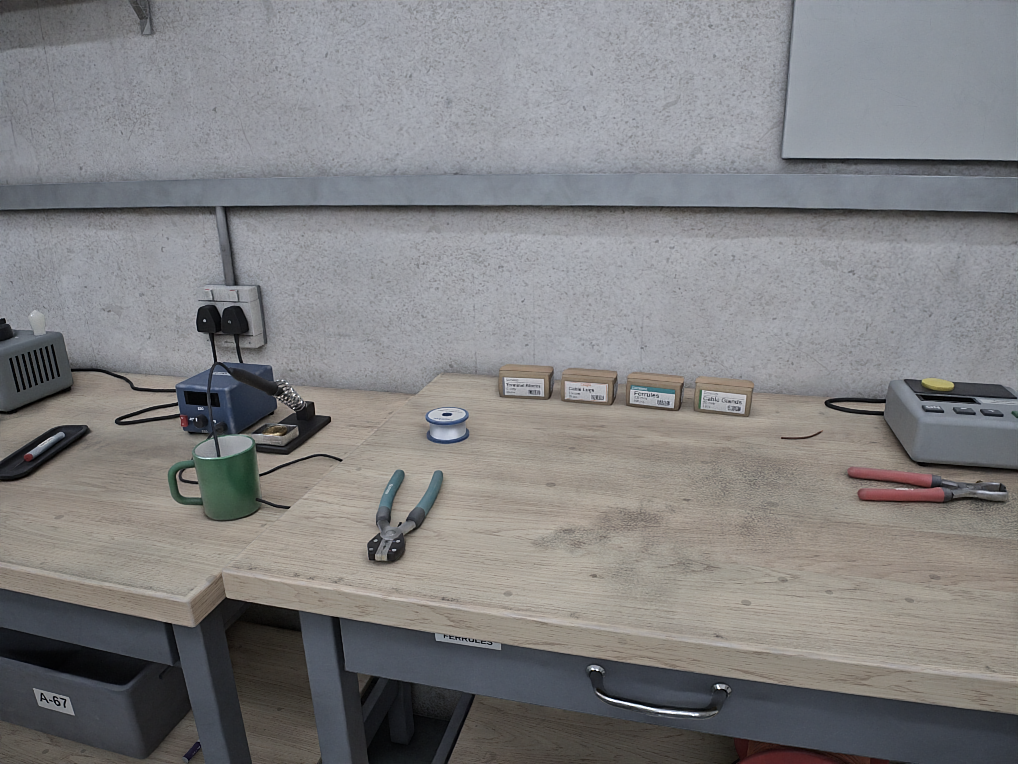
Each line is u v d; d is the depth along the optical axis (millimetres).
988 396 970
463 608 666
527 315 1294
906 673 574
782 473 923
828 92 1041
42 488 1020
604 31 1109
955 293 1102
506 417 1134
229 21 1254
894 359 1158
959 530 775
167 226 1424
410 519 796
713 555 742
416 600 678
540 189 1185
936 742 649
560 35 1127
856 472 899
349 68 1228
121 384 1487
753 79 1078
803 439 1029
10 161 1472
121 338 1547
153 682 1275
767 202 1103
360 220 1315
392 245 1316
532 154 1199
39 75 1387
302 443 1167
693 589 685
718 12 1060
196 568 819
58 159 1439
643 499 864
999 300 1089
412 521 794
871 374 1175
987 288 1088
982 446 898
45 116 1414
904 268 1110
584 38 1119
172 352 1523
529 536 786
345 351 1413
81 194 1417
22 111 1424
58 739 1307
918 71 1002
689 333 1231
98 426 1256
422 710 1680
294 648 1565
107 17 1310
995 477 897
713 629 627
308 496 884
